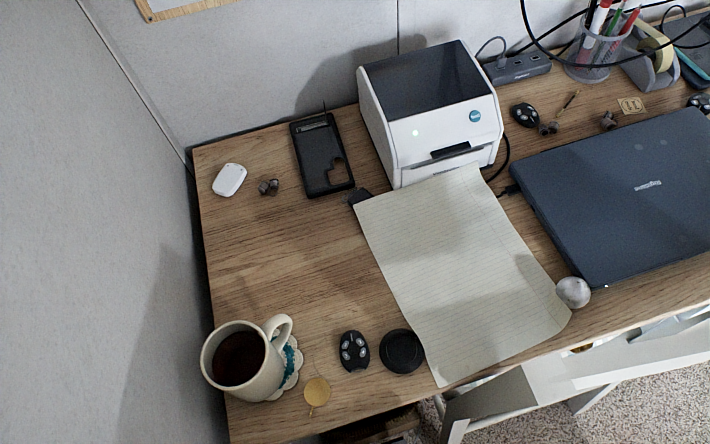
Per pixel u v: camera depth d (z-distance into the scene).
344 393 0.580
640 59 0.781
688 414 1.188
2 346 0.280
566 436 1.186
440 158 0.678
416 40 0.789
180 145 0.826
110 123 0.548
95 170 0.473
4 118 0.348
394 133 0.638
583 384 0.412
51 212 0.372
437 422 1.233
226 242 0.711
